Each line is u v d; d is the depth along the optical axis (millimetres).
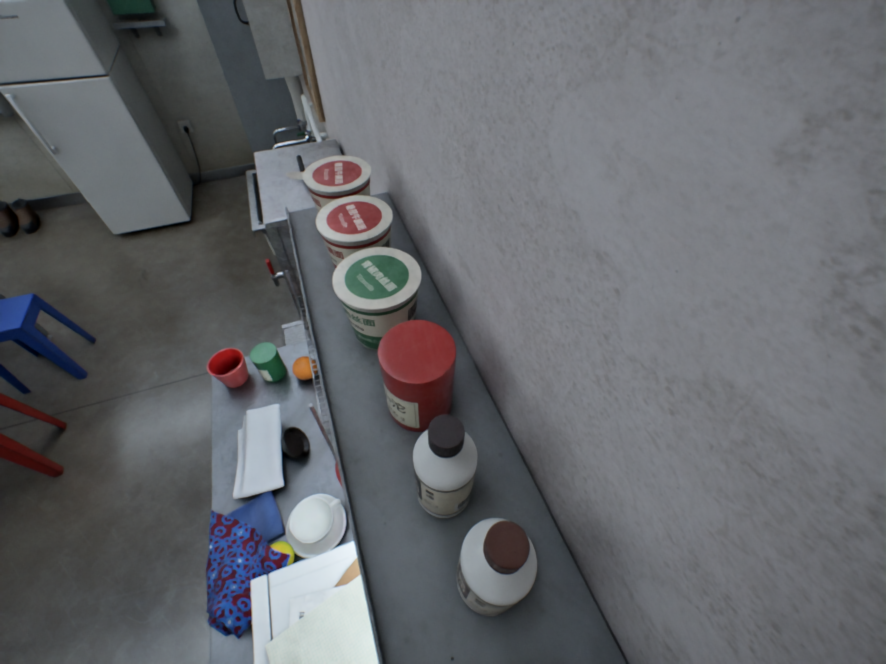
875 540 145
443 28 368
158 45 2918
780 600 188
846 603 161
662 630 287
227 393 1307
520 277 353
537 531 416
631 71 187
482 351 509
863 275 127
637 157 197
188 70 3072
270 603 725
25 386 2256
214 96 3242
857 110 119
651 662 314
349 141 1176
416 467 356
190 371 2369
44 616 1639
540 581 388
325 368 547
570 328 297
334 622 702
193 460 2028
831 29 120
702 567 231
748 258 159
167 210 3130
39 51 2296
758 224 152
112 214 3021
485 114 335
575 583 387
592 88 213
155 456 2044
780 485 172
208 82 3164
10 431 2144
